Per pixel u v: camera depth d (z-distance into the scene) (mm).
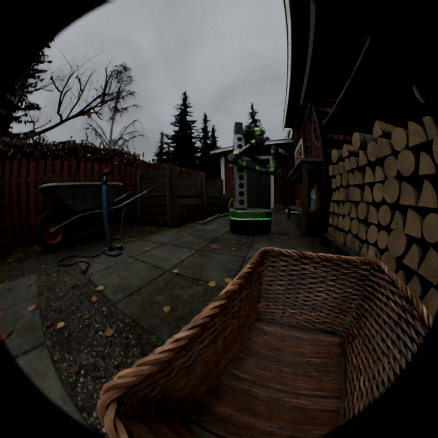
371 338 88
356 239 503
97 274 571
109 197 1168
